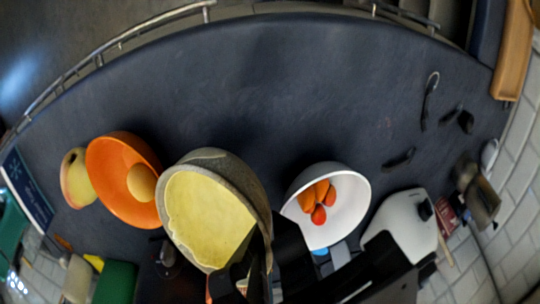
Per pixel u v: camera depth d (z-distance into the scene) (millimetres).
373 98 223
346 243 440
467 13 267
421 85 214
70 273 361
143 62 166
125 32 218
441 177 363
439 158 316
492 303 257
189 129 220
